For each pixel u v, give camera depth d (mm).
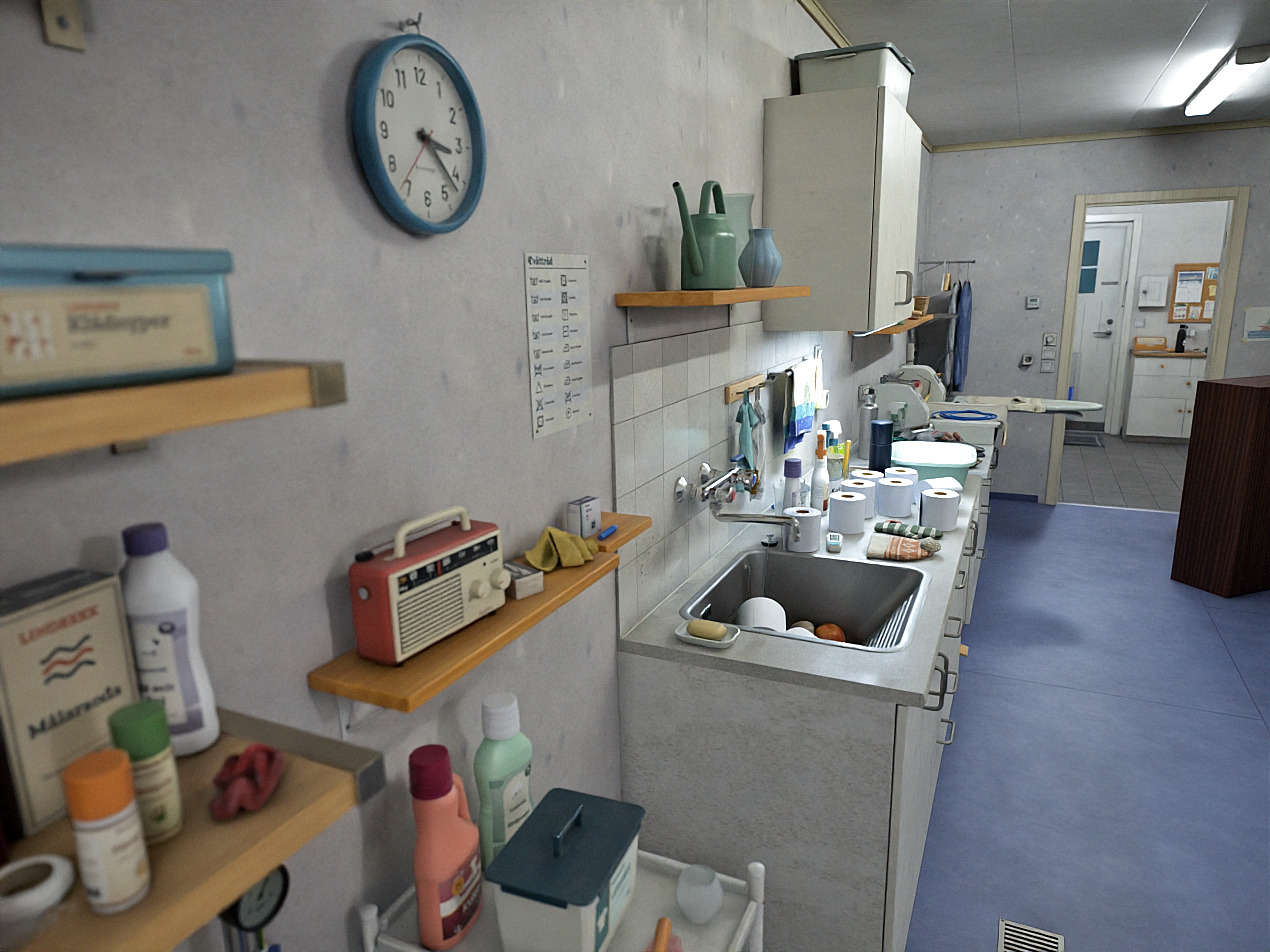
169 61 748
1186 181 5196
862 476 2639
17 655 597
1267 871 2284
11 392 445
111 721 581
